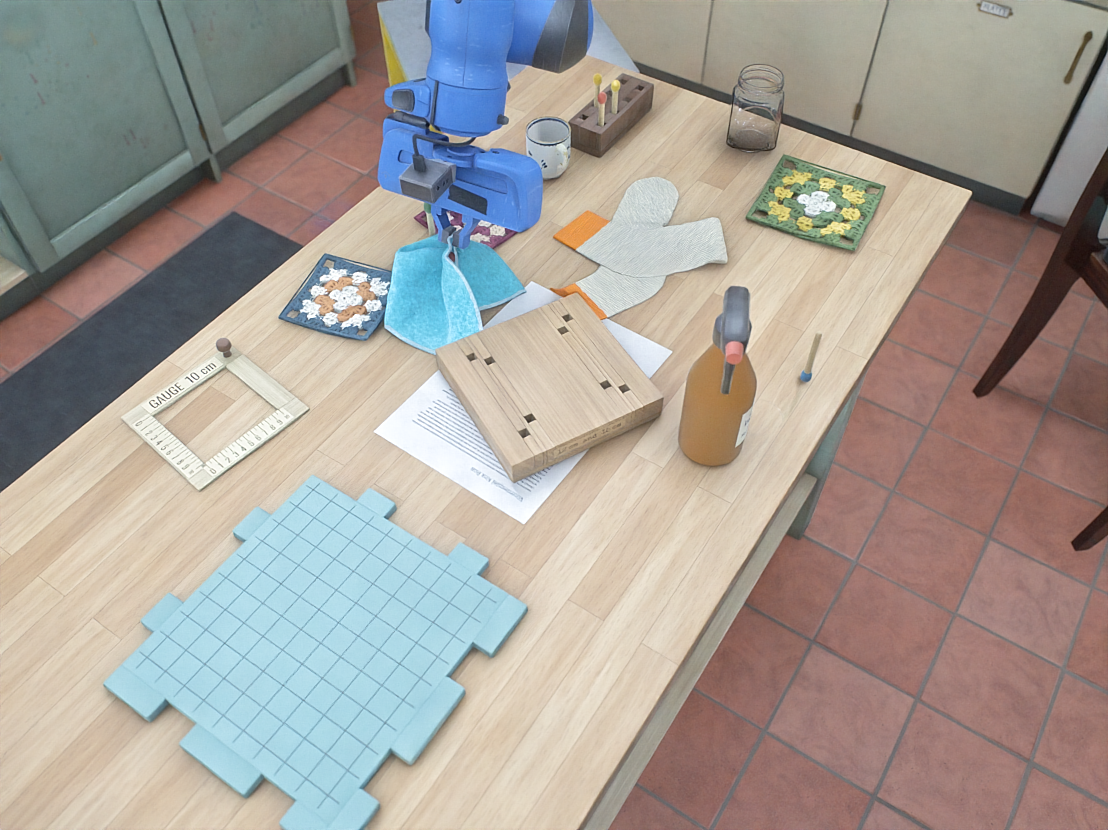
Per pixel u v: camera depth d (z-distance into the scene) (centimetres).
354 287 120.3
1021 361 225.0
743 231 127.4
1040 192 243.9
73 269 245.4
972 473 204.9
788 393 109.8
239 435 106.3
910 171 135.2
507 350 109.4
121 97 228.3
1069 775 165.3
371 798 80.6
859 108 255.1
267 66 262.5
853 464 206.6
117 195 239.6
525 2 103.3
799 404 108.7
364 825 79.8
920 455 208.0
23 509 100.3
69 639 91.1
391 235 127.2
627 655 89.8
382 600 92.2
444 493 101.3
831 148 138.7
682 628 91.5
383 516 98.2
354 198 263.7
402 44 170.8
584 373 107.2
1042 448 209.1
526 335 110.9
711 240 123.4
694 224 125.5
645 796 163.3
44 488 101.9
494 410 103.9
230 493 101.4
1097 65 243.4
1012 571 190.2
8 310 234.7
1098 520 186.4
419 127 108.1
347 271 122.1
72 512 100.0
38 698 87.4
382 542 96.2
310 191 265.6
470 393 105.4
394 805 81.4
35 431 212.4
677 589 94.1
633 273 121.3
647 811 161.7
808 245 125.6
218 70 249.0
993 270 244.5
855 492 202.0
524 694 87.5
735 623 183.3
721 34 264.5
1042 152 235.8
